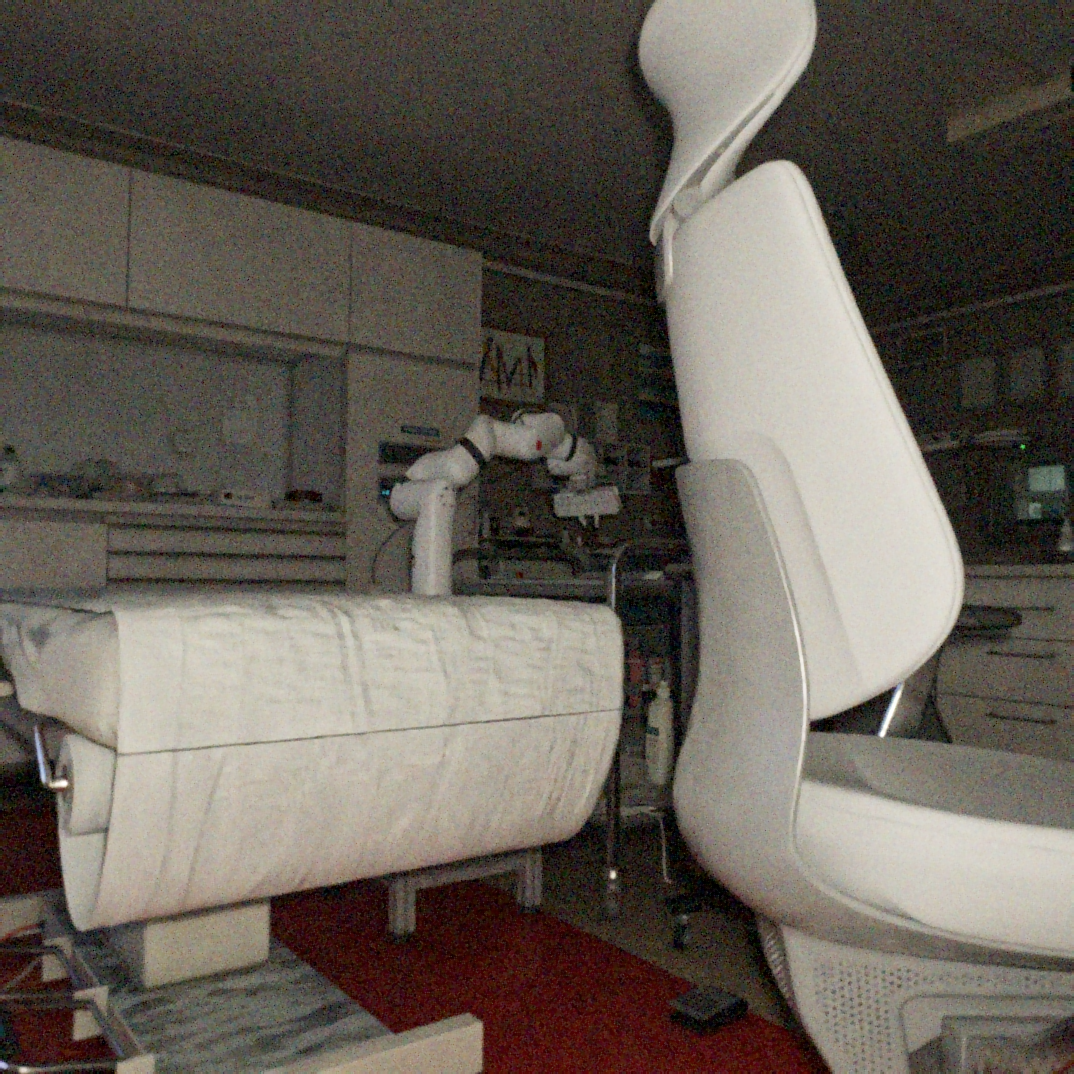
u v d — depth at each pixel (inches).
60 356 151.89
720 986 70.02
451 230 194.02
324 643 39.06
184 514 138.57
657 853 104.26
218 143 160.20
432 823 43.74
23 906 75.66
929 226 194.79
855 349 27.82
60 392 151.72
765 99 31.02
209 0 120.61
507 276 203.68
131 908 37.45
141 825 35.64
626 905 87.41
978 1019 31.65
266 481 170.67
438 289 165.84
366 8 122.04
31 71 137.88
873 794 29.70
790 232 28.65
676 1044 61.18
